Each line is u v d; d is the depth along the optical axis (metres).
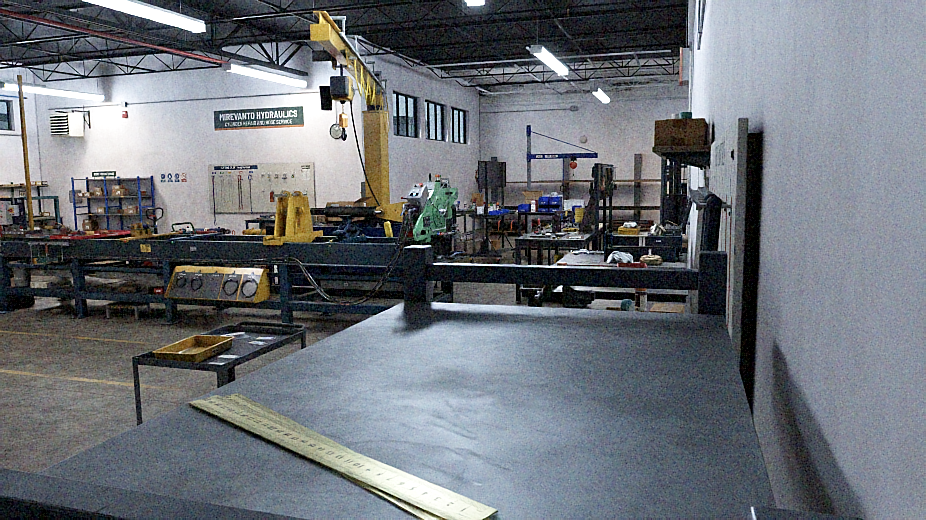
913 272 0.325
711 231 1.063
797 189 0.665
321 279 7.686
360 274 8.114
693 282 0.901
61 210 16.392
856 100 0.441
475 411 0.541
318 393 0.592
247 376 0.645
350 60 7.754
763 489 0.399
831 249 0.507
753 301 1.030
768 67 0.915
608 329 0.817
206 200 15.073
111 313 8.556
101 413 5.040
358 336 0.801
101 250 8.465
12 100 15.695
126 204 15.765
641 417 0.521
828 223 0.520
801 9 0.658
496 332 0.811
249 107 14.468
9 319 8.537
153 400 5.328
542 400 0.565
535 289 4.844
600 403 0.555
